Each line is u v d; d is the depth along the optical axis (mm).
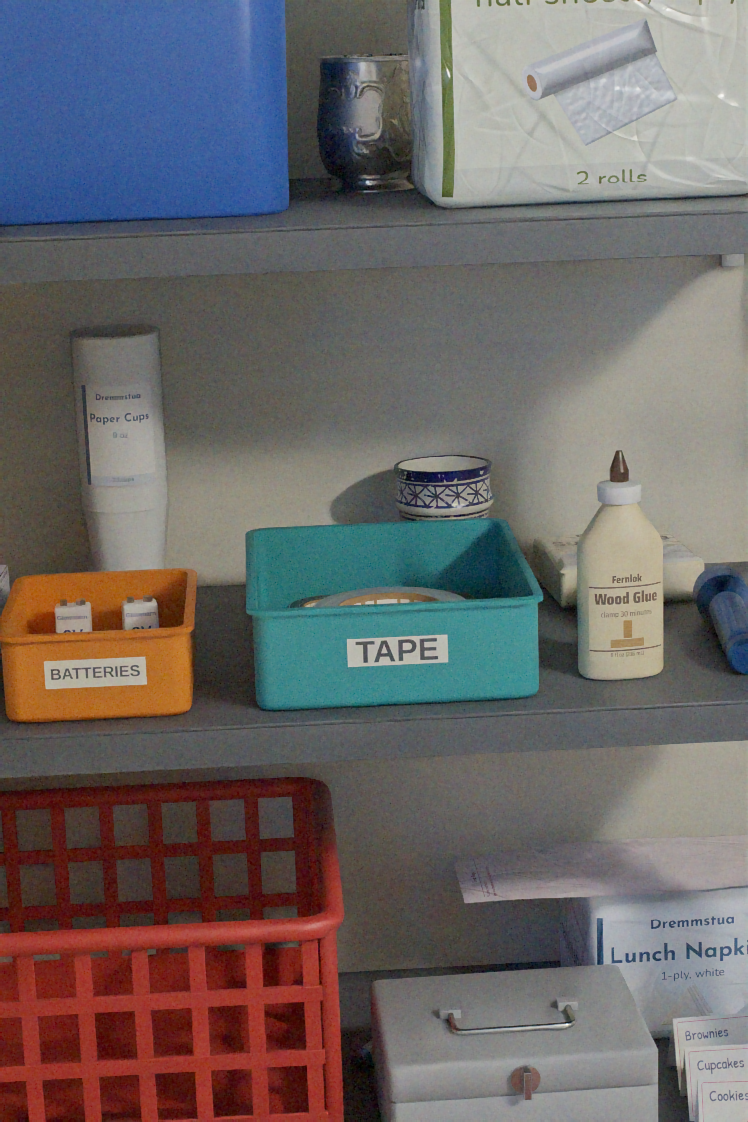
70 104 1570
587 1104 1709
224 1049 1919
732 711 1622
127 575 1769
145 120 1575
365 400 1958
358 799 2042
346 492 1976
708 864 1951
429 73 1575
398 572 1863
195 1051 1701
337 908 1700
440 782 2043
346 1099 1834
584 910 1904
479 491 1891
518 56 1571
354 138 1729
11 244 1517
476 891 1919
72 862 2042
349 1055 1910
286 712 1628
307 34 1883
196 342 1938
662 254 1542
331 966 1692
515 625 1621
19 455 1953
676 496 1993
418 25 1590
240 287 1929
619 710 1617
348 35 1885
